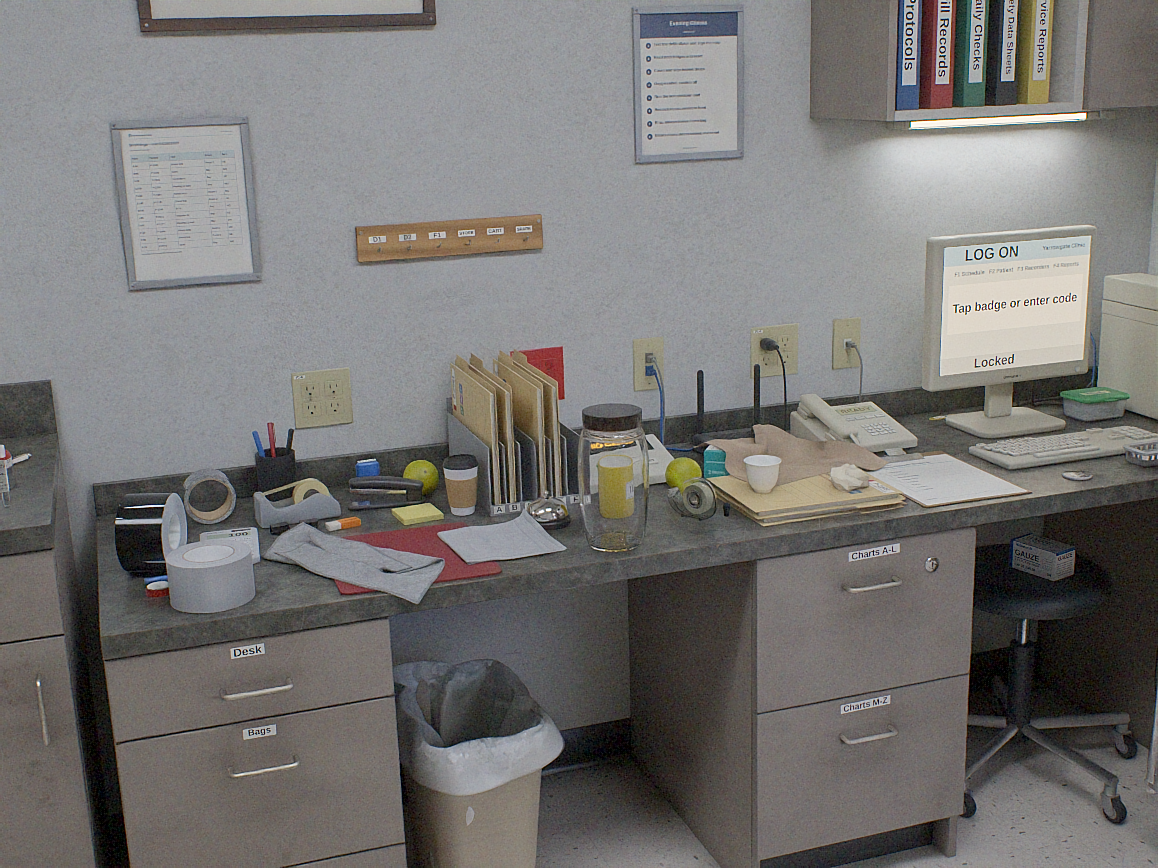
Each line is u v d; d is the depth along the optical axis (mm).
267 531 2541
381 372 2800
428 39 2675
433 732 2553
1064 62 2825
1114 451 2830
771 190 2984
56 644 2121
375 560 2340
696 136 2894
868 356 3159
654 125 2859
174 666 2138
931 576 2561
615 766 3164
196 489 2715
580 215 2858
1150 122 3257
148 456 2690
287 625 2177
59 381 2604
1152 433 2905
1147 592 3105
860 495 2558
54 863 2202
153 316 2631
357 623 2218
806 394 3029
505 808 2534
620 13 2785
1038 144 3172
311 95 2630
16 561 2073
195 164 2587
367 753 2277
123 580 2318
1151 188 3302
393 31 2651
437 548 2409
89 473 2661
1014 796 2981
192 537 2522
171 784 2181
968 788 2906
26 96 2472
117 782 2823
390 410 2825
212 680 2163
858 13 2738
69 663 2155
